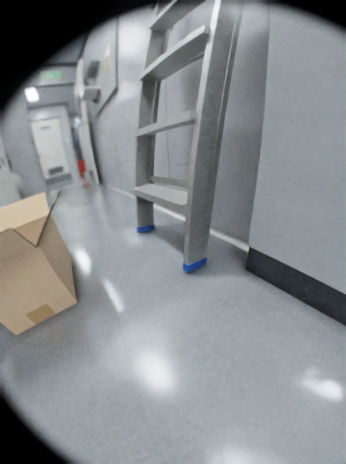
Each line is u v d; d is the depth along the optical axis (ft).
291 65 0.602
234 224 2.150
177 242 2.216
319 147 0.786
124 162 4.017
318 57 0.485
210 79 0.829
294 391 0.769
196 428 0.608
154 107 1.602
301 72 0.597
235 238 2.245
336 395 0.700
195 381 0.840
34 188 6.130
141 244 2.147
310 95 0.651
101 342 0.972
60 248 1.435
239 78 1.147
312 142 0.799
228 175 1.858
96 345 0.943
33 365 0.668
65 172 11.699
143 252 1.986
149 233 2.424
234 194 1.929
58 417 0.473
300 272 1.292
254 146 1.461
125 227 2.604
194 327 1.174
